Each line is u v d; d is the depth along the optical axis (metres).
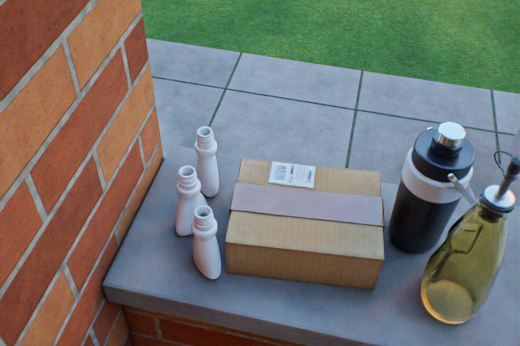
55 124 0.542
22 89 0.477
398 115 1.845
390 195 0.841
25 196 0.512
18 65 0.466
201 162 0.794
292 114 1.836
